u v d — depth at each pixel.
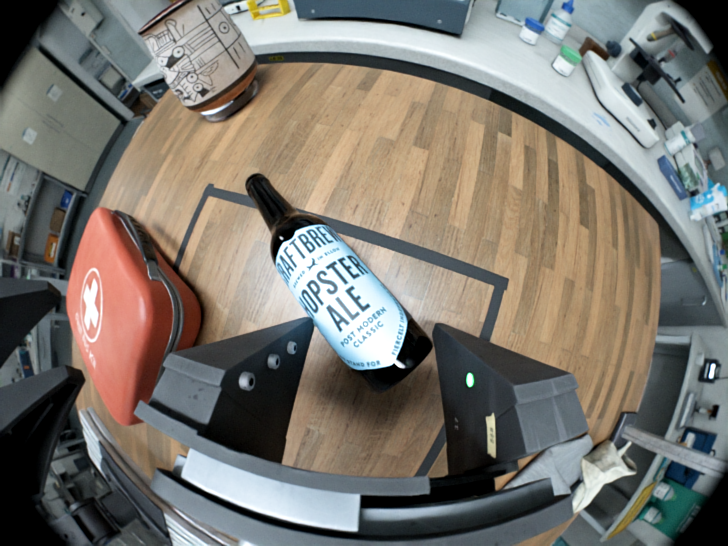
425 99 0.232
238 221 0.215
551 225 0.201
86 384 0.187
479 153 0.217
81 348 0.115
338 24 0.257
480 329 0.189
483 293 0.194
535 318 0.188
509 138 0.220
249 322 0.198
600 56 0.208
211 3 0.087
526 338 0.185
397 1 0.196
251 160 0.227
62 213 1.068
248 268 0.206
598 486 0.111
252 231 0.212
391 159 0.218
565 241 0.198
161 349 0.140
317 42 0.259
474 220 0.205
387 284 0.199
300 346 0.117
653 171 0.194
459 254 0.201
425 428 0.177
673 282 0.322
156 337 0.132
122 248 0.139
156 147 0.250
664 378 0.455
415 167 0.216
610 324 0.179
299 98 0.241
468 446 0.064
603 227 0.198
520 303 0.191
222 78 0.174
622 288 0.184
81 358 0.196
